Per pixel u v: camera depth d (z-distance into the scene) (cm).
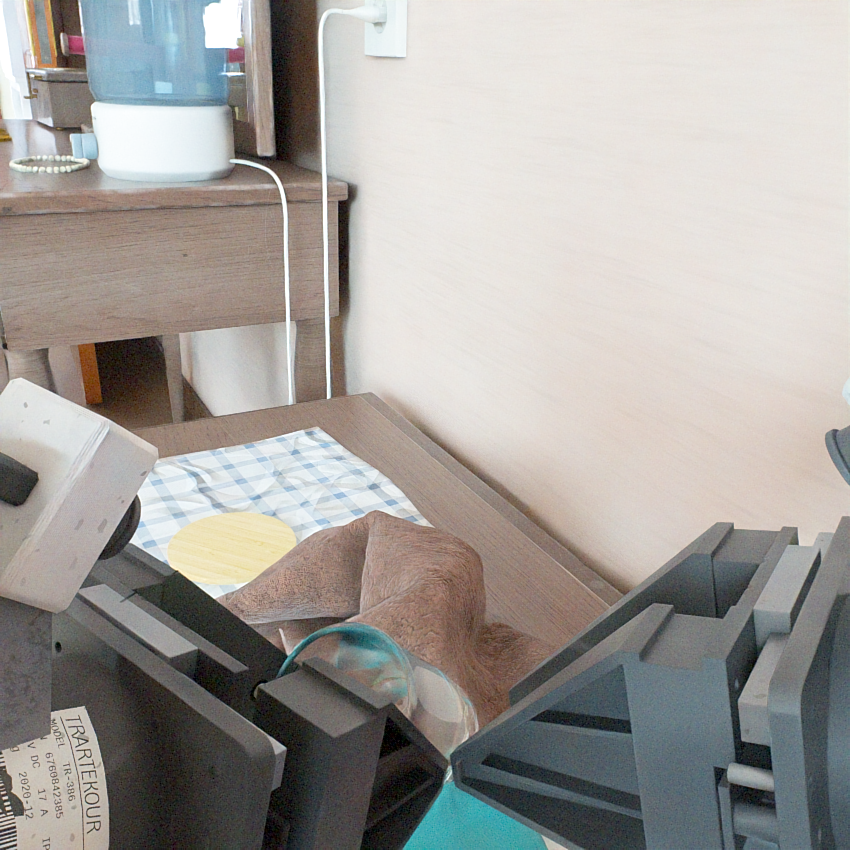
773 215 52.5
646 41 59.6
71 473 15.0
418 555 52.7
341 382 124.8
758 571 21.0
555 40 68.5
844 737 17.7
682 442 63.0
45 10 189.2
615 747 22.0
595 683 21.8
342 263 116.9
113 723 17.6
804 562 21.1
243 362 173.5
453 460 84.9
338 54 106.6
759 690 16.9
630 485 69.2
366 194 106.0
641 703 18.6
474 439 91.5
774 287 53.4
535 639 53.5
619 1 61.3
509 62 74.5
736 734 17.8
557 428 77.2
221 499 73.2
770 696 16.0
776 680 16.2
